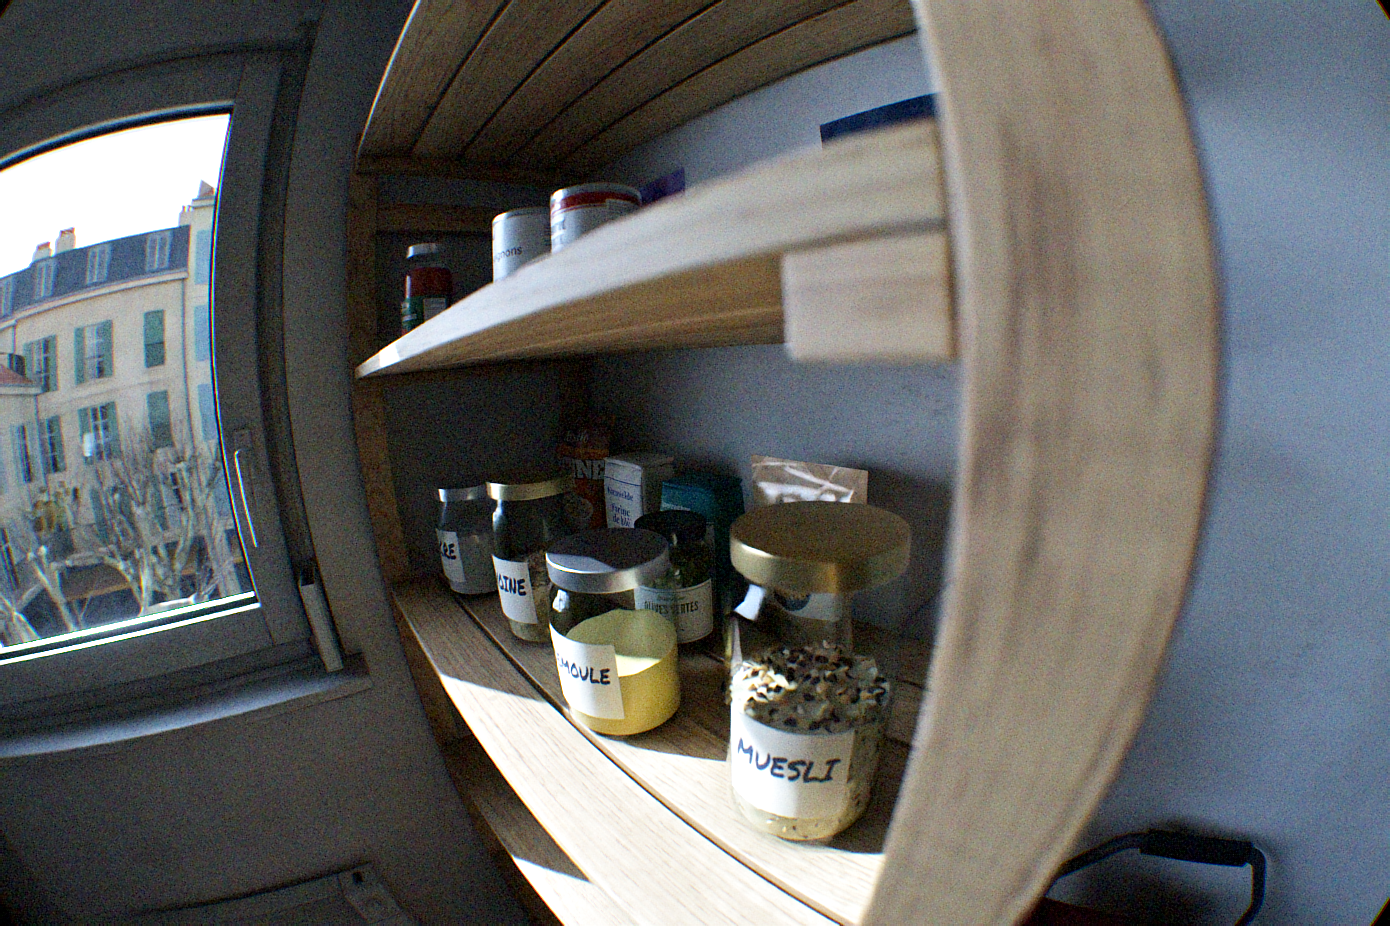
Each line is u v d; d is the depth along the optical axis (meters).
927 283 0.058
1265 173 0.151
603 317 0.166
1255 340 0.200
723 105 0.534
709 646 0.490
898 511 0.476
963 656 0.056
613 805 0.284
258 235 0.489
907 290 0.060
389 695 0.681
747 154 0.526
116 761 0.290
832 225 0.065
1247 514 0.221
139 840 0.271
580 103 0.496
